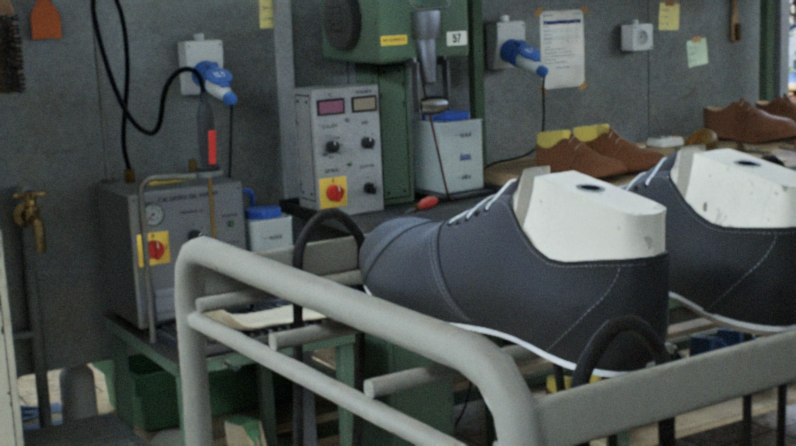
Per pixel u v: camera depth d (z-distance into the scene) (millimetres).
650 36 3419
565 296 717
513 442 576
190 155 2848
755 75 3741
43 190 2685
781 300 768
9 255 2667
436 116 2947
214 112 2863
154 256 2530
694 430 3039
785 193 757
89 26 2688
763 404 3167
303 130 2758
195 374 937
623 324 618
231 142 2688
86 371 3045
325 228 3055
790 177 774
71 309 2753
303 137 2763
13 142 2638
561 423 592
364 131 2779
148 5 2748
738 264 779
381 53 2663
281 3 2893
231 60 2867
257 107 2917
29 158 2660
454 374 733
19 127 2641
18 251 2676
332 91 2724
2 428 2218
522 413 577
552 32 3328
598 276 702
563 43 3352
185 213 2570
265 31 2901
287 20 2906
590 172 2823
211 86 2695
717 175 804
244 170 2922
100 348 2800
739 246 779
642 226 691
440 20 2693
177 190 2556
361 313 684
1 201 2642
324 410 3276
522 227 772
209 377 3211
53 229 2708
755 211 775
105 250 2693
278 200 2907
